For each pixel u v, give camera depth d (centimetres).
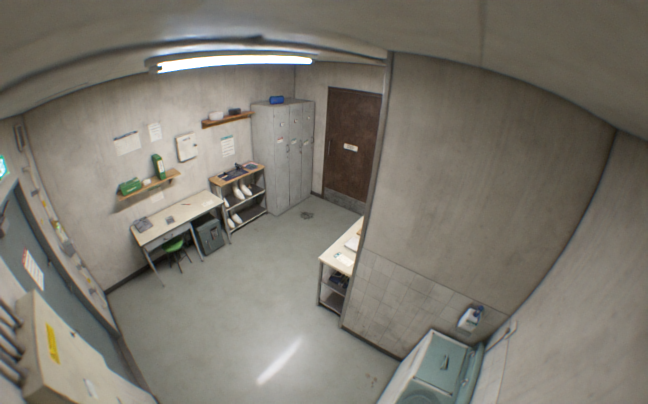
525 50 27.4
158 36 44.5
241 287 267.2
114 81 161.5
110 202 204.5
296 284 277.2
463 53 56.5
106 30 24.5
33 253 81.3
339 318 238.5
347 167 383.2
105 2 14.1
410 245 137.5
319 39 82.6
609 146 43.3
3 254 43.9
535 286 89.8
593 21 5.9
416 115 104.2
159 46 31.0
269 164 349.0
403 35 53.1
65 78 52.2
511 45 28.8
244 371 180.6
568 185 65.2
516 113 72.6
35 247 87.7
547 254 81.2
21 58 12.5
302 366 190.4
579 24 8.2
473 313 115.9
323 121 373.3
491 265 106.3
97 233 198.1
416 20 34.9
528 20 15.2
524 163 78.2
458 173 102.4
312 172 435.9
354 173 379.6
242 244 331.8
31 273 68.9
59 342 45.9
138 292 236.6
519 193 84.5
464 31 32.6
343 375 183.0
